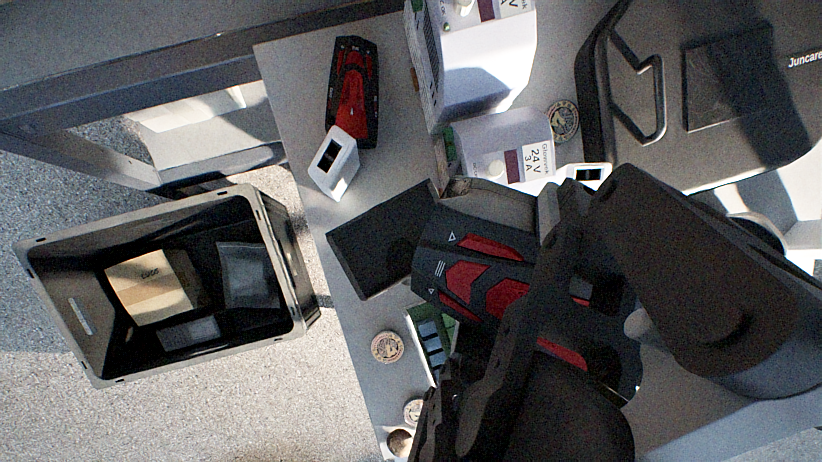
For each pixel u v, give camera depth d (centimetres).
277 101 38.0
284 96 38.0
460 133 32.0
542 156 32.5
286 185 103.7
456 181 12.6
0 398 113.6
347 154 32.8
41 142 47.5
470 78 31.4
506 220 11.1
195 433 125.1
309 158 40.1
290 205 105.5
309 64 37.3
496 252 11.6
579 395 5.7
